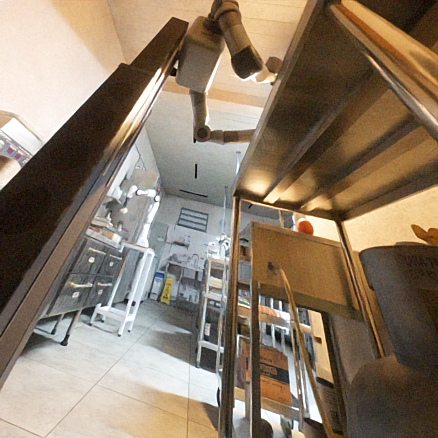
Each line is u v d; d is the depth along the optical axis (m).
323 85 0.416
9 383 1.038
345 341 0.859
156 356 1.899
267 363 1.345
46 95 1.885
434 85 0.119
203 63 0.740
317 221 1.214
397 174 0.582
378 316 0.676
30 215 0.266
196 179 6.227
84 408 1.020
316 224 1.220
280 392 1.266
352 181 0.624
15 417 0.860
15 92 1.600
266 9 2.196
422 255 0.237
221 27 0.668
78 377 1.252
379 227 0.785
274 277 0.739
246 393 0.768
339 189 0.679
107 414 1.025
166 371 1.663
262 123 0.501
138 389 1.308
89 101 0.421
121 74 0.505
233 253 0.741
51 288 0.324
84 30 2.231
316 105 0.459
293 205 0.913
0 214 0.258
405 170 0.561
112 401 1.128
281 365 1.345
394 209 0.735
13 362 0.278
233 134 0.916
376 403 0.192
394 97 0.401
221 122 3.844
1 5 1.409
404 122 0.441
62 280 1.190
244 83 3.022
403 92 0.136
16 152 1.122
